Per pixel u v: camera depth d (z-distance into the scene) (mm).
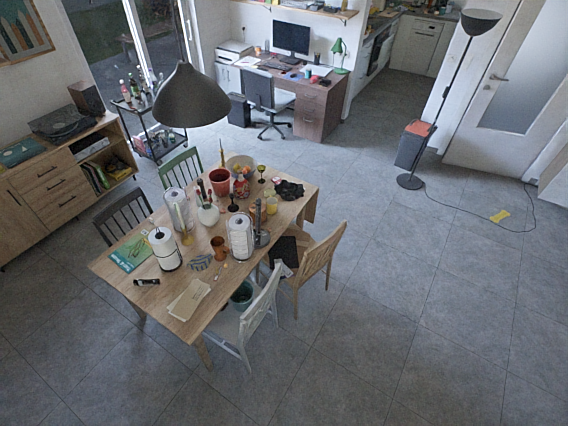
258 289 2075
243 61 3994
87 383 2104
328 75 3692
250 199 2244
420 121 3447
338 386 2081
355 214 3154
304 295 2540
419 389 2066
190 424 1941
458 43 3052
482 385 2080
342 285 2601
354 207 3222
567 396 2032
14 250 2654
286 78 3642
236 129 4253
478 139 3372
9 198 2457
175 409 1996
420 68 5273
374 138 4083
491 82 2969
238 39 4431
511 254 2805
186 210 1929
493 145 3357
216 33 4203
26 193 2549
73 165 2788
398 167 3666
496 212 3160
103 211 1995
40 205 2685
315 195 2408
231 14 4246
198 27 3909
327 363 2181
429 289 2570
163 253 1704
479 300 2500
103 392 2066
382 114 4501
